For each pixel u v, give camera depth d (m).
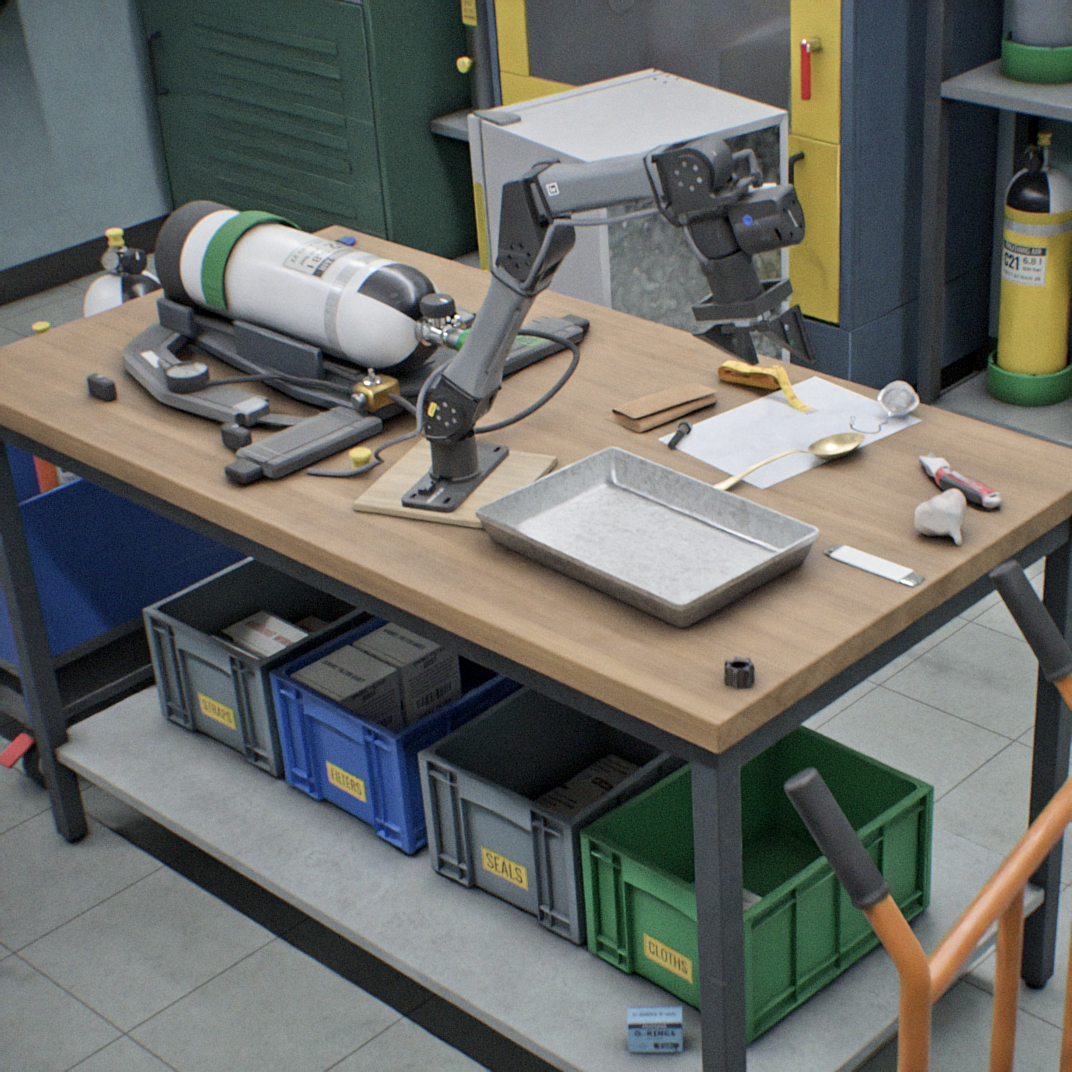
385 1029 3.124
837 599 2.431
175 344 3.138
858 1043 2.762
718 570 2.496
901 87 4.466
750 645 2.349
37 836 3.594
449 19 5.295
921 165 4.615
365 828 3.233
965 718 3.788
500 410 2.934
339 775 3.225
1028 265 4.558
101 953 3.310
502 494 2.680
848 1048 2.754
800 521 2.508
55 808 3.542
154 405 3.001
